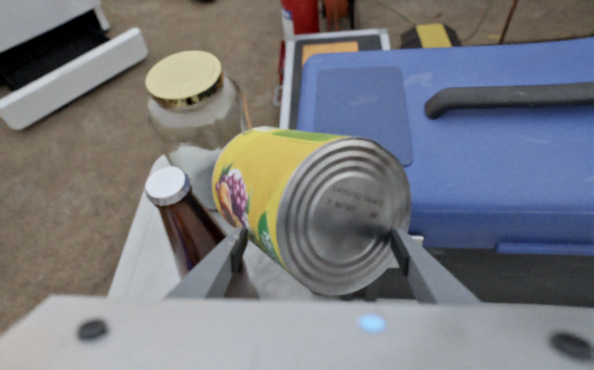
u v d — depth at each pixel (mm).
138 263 499
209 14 2361
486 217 291
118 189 1588
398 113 347
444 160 312
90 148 1758
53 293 1334
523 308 85
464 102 325
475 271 356
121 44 1974
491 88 327
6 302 1334
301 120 363
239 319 84
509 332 77
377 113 350
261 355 73
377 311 86
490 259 335
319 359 72
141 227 532
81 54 2175
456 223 300
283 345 76
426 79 373
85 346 77
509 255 326
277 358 72
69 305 91
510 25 1949
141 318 86
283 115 1233
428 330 79
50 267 1399
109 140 1776
